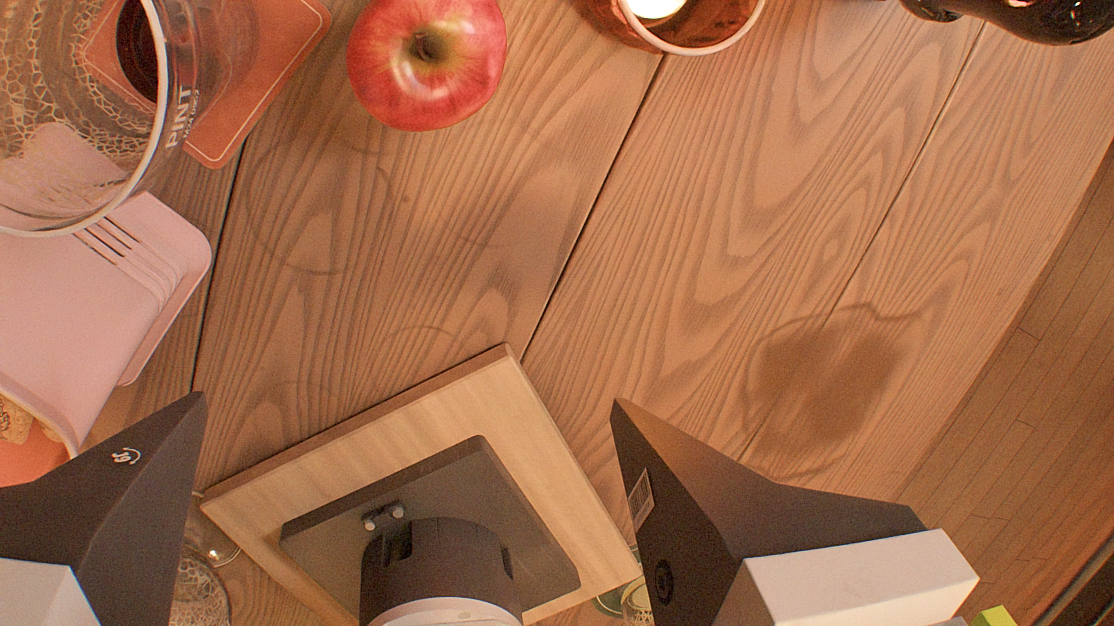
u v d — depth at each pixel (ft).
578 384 1.258
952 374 1.475
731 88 1.046
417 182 1.021
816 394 1.397
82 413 0.578
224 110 0.899
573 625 1.611
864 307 1.313
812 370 1.362
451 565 1.098
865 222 1.219
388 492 1.153
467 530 1.193
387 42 0.745
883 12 1.026
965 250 1.306
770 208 1.164
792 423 1.422
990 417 5.400
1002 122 1.175
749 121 1.079
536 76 0.980
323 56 0.901
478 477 1.175
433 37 0.748
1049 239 1.349
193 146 0.912
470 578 1.086
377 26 0.741
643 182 1.095
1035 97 1.163
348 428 1.156
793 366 1.346
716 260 1.192
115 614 0.246
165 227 0.929
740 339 1.286
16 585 0.195
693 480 0.350
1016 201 1.275
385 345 1.140
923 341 1.400
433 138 0.993
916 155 1.173
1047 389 5.444
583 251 1.133
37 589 0.197
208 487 1.205
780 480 1.506
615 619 1.633
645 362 1.265
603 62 0.989
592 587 1.457
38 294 0.622
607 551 1.407
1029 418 5.576
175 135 0.510
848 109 1.102
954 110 1.142
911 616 0.274
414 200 1.033
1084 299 5.003
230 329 1.066
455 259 1.093
